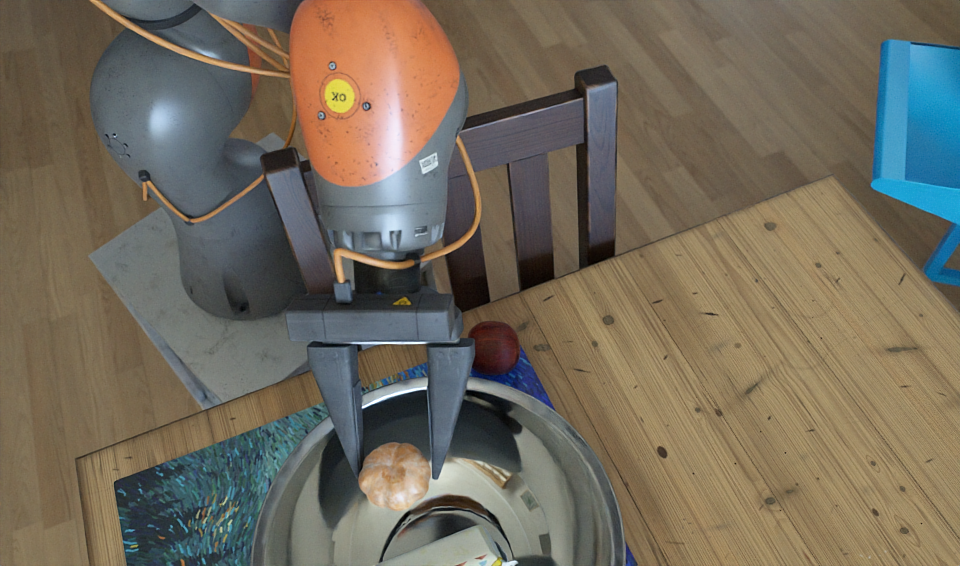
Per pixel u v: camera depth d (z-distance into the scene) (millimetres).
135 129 969
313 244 1010
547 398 1013
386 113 602
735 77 2396
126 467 997
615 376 1025
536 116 982
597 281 1106
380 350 1067
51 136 2438
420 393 910
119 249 1373
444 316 609
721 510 922
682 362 1030
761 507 922
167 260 1353
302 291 1285
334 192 635
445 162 655
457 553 813
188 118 982
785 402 991
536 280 1193
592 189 1079
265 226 1188
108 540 948
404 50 594
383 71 592
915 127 1275
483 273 1151
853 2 2548
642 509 929
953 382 991
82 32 2706
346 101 601
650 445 971
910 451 947
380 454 705
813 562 885
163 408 1905
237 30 737
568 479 879
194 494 972
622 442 975
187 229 1162
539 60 2490
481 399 908
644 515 925
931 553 882
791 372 1012
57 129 2454
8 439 1885
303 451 871
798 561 886
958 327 1033
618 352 1043
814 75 2380
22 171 2365
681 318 1065
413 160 624
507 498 931
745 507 923
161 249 1367
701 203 2143
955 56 1354
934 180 1213
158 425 1881
